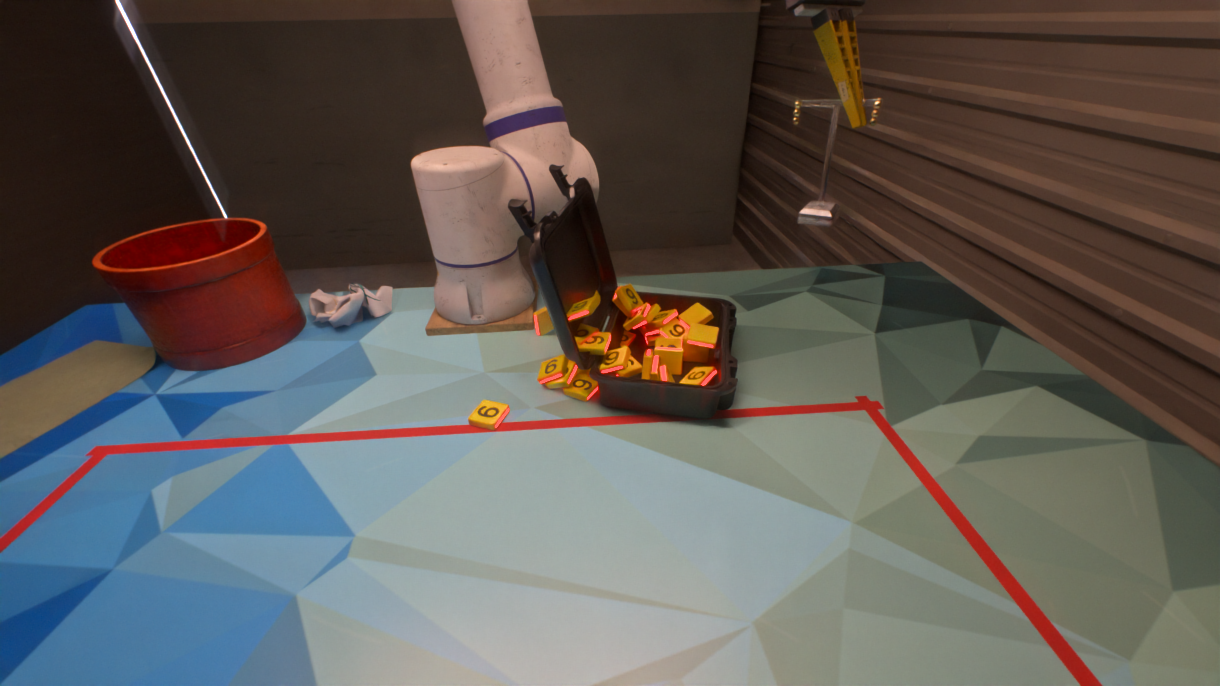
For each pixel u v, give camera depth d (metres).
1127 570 0.514
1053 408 0.724
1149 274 0.908
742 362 0.833
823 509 0.583
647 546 0.546
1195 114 0.822
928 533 0.554
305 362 0.854
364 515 0.587
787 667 0.443
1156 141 0.866
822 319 0.946
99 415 0.746
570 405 0.748
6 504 0.609
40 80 1.781
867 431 0.691
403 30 2.290
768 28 2.447
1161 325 0.881
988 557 0.528
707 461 0.649
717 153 2.777
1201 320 0.836
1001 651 0.451
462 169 0.776
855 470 0.632
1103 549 0.534
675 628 0.472
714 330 0.796
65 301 1.809
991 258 1.246
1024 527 0.558
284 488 0.623
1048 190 1.066
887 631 0.467
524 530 0.566
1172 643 0.454
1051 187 1.064
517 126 0.868
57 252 1.794
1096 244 0.994
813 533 0.556
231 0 2.161
